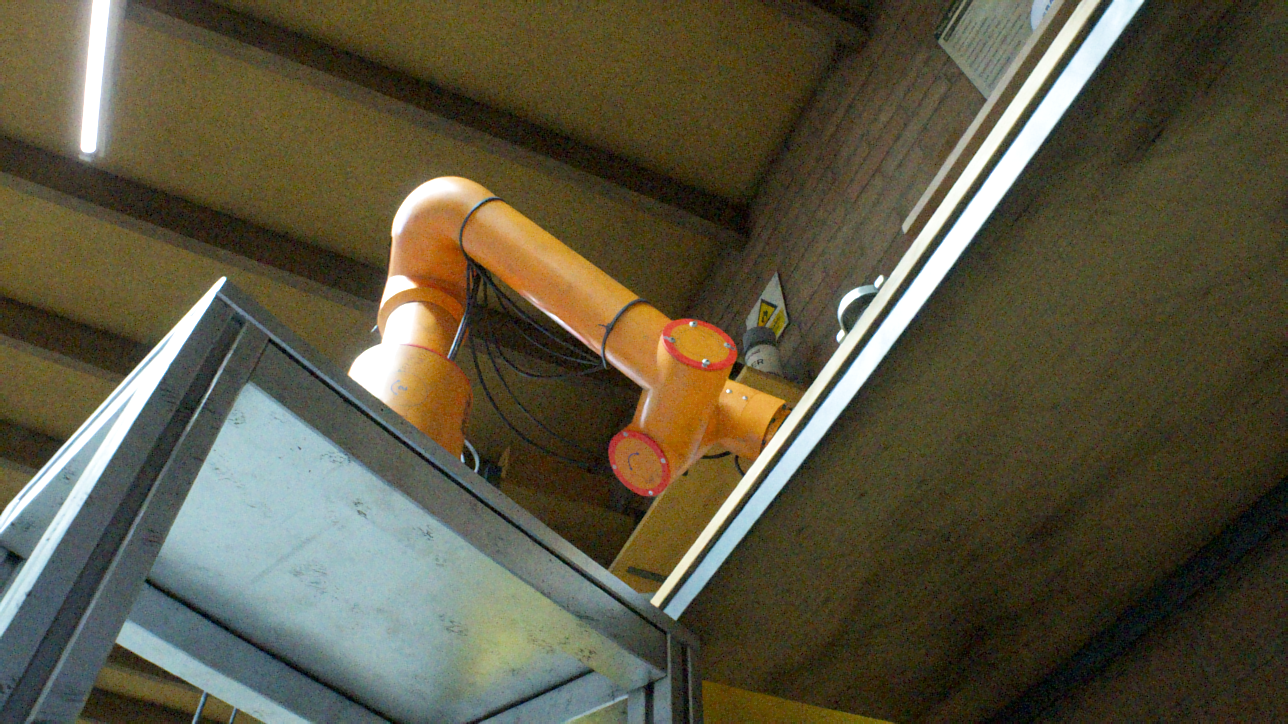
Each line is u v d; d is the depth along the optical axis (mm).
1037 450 678
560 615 575
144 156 2324
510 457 2352
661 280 2577
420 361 757
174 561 609
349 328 2688
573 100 2241
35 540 541
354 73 2084
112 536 353
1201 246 561
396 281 1100
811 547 747
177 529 587
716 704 922
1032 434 667
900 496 709
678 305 2630
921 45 1707
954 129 1479
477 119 2164
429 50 2157
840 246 1770
